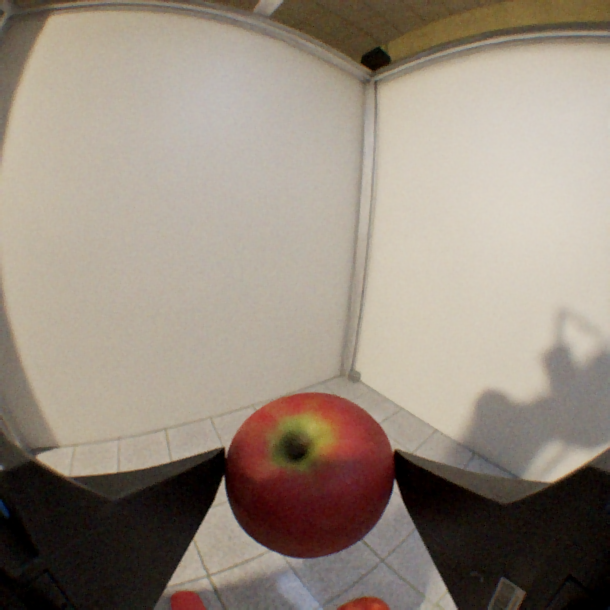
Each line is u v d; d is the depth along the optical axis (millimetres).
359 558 230
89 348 330
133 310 367
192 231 394
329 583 194
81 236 284
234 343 505
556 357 280
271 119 406
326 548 51
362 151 557
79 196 263
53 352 288
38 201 220
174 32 231
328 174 521
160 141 312
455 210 419
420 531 52
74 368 317
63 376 305
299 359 626
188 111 317
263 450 70
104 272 322
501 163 316
